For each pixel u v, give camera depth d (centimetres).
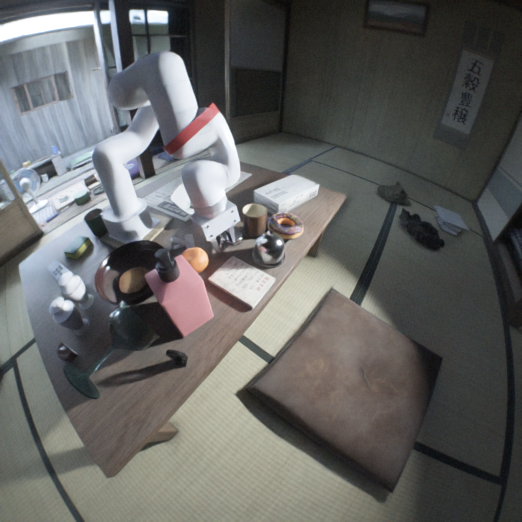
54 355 29.4
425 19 99.9
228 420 49.9
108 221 50.4
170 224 62.2
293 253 55.0
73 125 299.3
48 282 42.4
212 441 44.9
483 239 121.5
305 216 67.5
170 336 37.0
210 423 48.7
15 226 86.7
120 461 19.3
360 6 126.2
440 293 84.3
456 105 134.2
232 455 42.4
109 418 24.0
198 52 200.8
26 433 31.1
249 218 53.2
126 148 43.4
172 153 33.4
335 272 93.7
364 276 92.3
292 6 160.3
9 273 78.2
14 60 140.0
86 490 26.2
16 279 76.2
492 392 46.0
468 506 20.1
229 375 60.3
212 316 40.2
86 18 196.5
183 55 198.7
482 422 39.2
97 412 24.2
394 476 32.5
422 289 86.4
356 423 44.5
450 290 85.4
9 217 81.3
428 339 67.5
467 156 153.3
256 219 53.1
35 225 98.8
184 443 43.5
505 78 86.2
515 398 40.8
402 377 52.8
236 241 55.8
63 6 68.9
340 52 173.1
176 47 169.9
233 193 76.7
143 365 32.1
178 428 46.5
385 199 149.7
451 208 153.4
